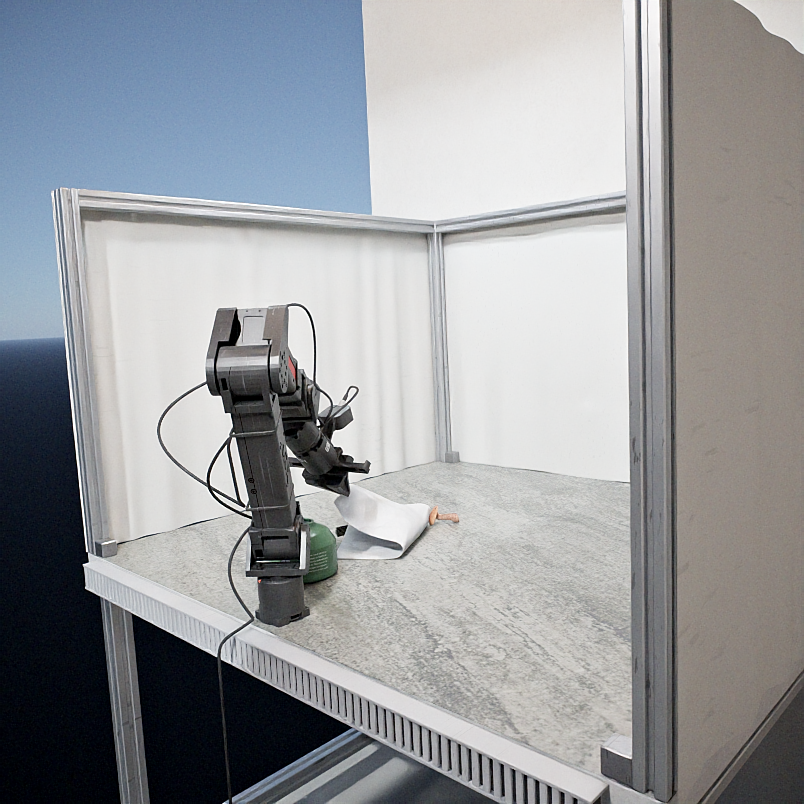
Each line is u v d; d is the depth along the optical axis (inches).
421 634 36.43
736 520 25.61
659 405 21.86
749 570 26.37
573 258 66.86
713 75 22.89
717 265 23.77
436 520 56.52
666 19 20.79
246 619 39.26
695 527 23.26
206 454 59.39
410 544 49.27
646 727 23.49
